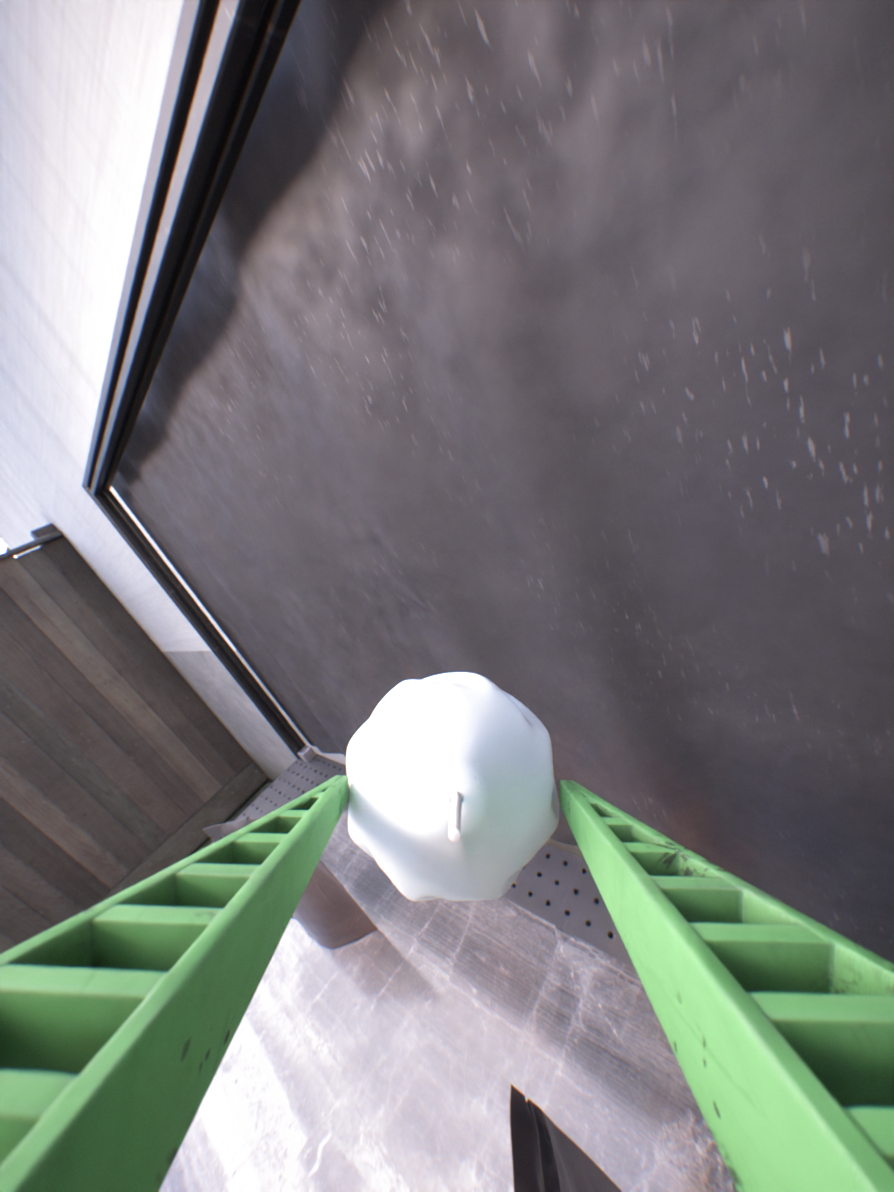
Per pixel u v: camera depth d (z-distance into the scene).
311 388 0.343
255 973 0.068
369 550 0.442
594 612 0.305
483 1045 0.401
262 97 0.226
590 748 0.396
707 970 0.053
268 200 0.272
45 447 1.323
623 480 0.250
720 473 0.214
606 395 0.230
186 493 0.633
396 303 0.266
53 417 1.123
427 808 0.099
